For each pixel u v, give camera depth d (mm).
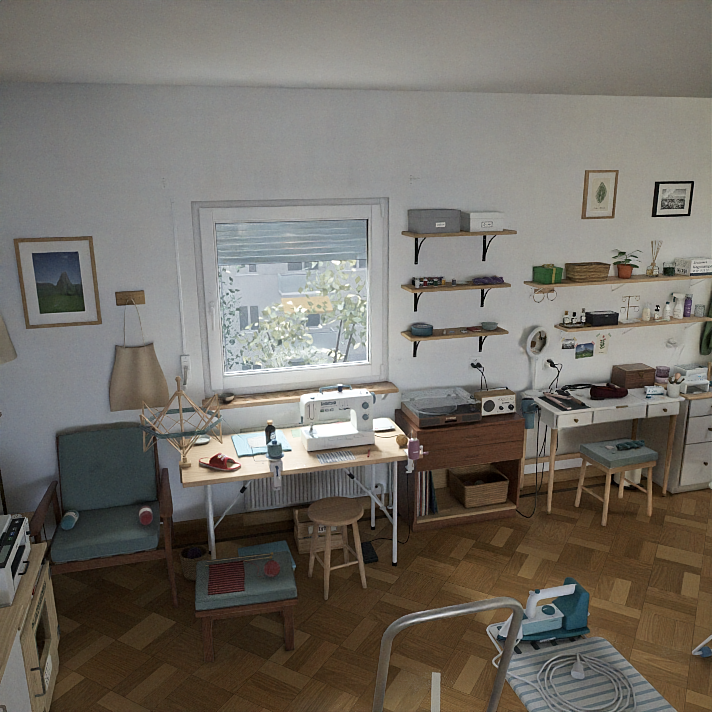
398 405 4553
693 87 4018
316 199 4082
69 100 3577
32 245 3686
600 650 1954
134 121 3686
